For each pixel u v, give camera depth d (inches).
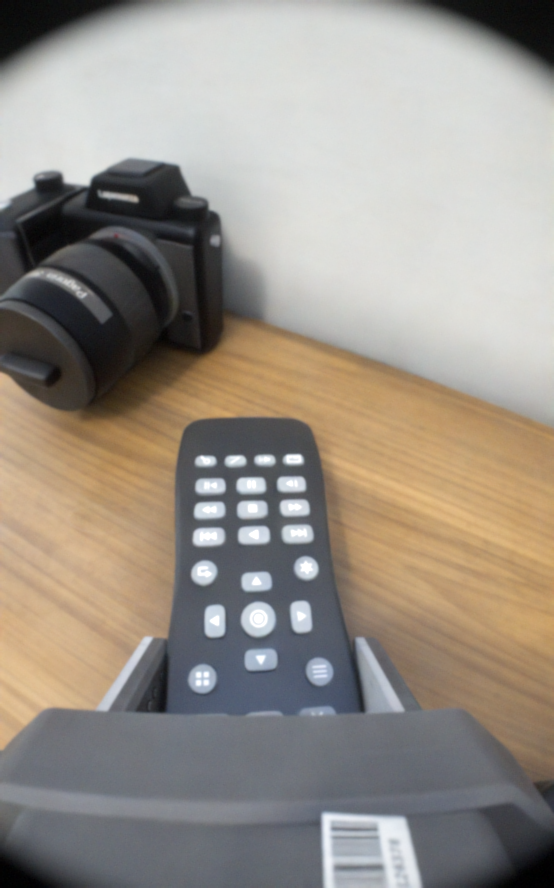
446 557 7.67
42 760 2.69
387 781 2.63
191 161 10.08
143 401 9.65
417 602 7.10
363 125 7.93
